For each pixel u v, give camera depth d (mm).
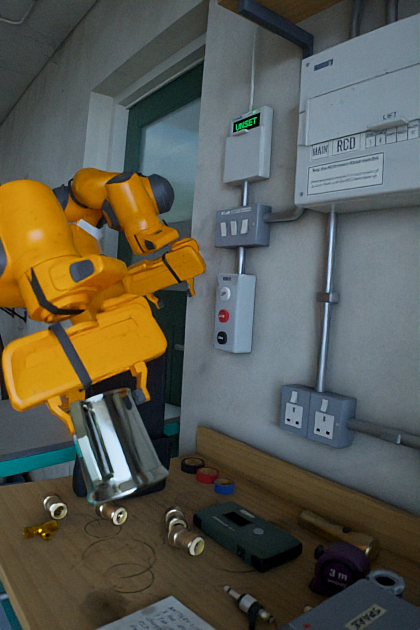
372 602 399
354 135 671
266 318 964
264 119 941
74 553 620
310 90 741
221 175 1096
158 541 680
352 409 773
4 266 521
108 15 1747
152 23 1421
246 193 993
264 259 971
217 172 1109
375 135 641
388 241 736
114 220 1026
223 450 1017
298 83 897
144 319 566
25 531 640
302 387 852
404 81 595
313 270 864
